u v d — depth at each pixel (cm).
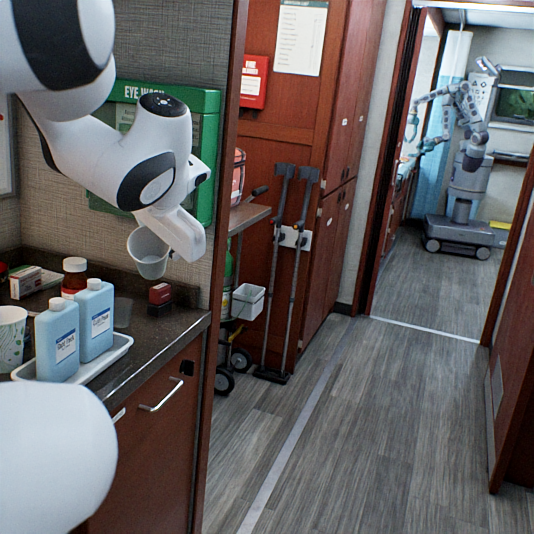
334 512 200.5
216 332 144.8
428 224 535.5
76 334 101.0
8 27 35.4
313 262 270.3
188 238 90.9
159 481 134.2
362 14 253.7
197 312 136.4
